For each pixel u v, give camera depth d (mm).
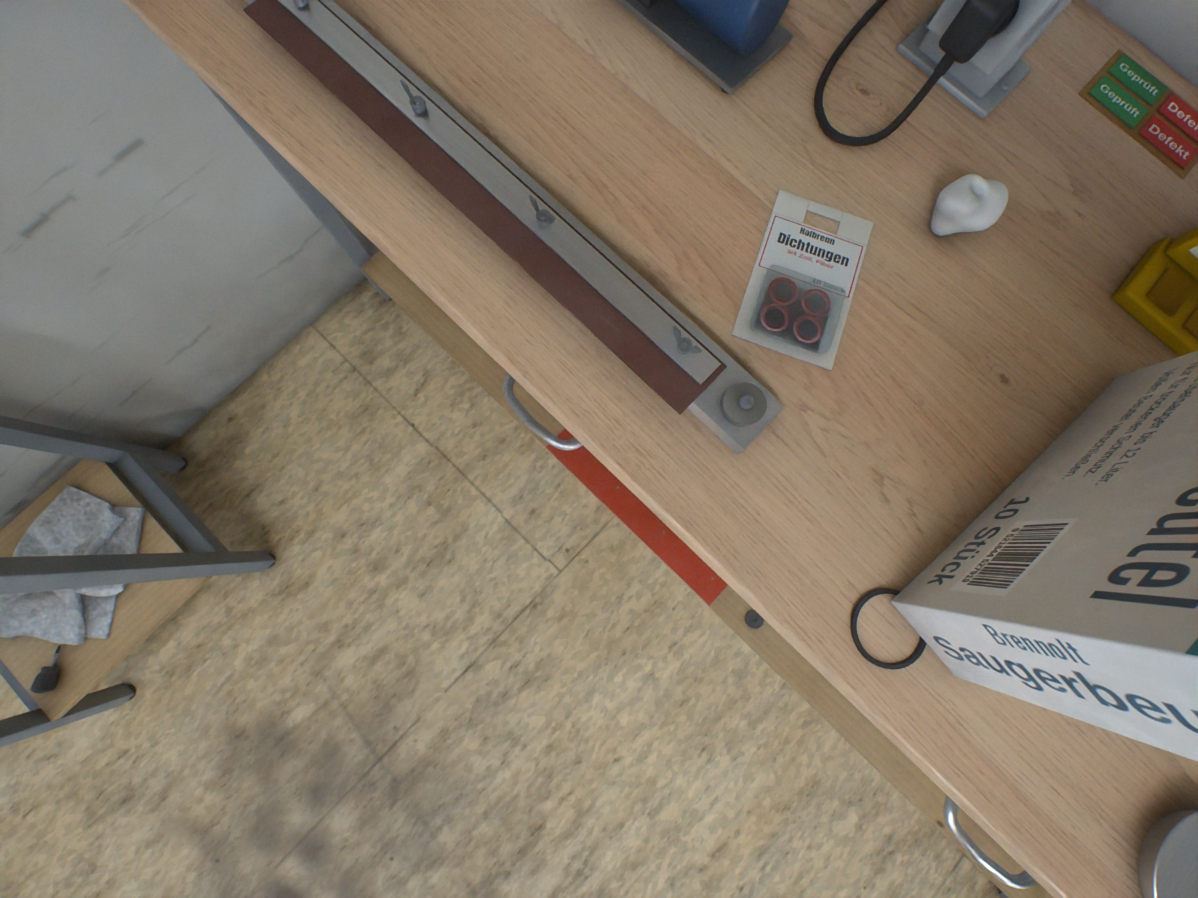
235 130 846
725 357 370
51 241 761
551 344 385
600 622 1219
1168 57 455
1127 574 229
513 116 418
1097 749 351
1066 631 227
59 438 926
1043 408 393
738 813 1160
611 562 1244
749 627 1056
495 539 1242
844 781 1180
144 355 1019
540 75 425
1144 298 397
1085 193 428
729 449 377
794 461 378
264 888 1095
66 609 966
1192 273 400
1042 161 432
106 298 883
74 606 950
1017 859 360
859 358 394
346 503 1242
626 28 437
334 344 1309
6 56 591
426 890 1108
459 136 386
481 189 381
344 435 1270
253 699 1159
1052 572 266
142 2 423
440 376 1306
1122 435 325
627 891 1123
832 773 1182
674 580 1243
